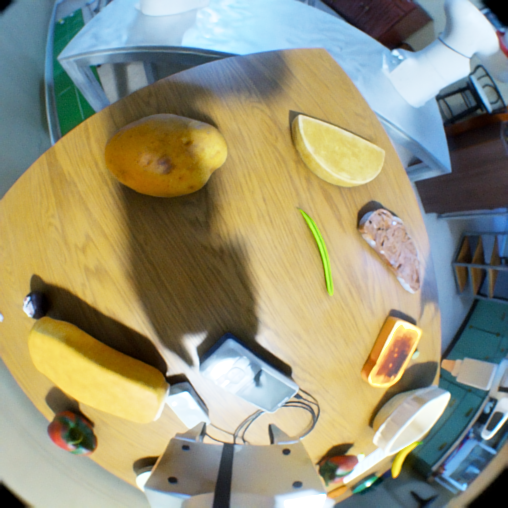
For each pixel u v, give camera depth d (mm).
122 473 191
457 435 554
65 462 130
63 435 121
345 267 257
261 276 234
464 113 871
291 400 249
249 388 204
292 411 251
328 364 258
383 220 253
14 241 165
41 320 145
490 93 542
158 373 187
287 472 79
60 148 177
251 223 230
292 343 245
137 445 203
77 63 232
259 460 95
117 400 150
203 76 212
